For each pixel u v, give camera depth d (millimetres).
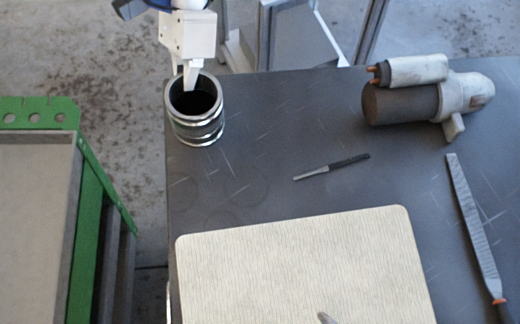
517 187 1007
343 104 1060
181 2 886
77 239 1214
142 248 1917
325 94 1067
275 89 1068
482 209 990
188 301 914
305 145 1027
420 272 941
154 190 1995
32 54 2189
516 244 968
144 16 2268
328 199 989
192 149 1018
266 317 908
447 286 938
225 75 1077
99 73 2165
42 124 1223
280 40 1944
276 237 957
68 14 2262
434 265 950
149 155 2044
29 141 1249
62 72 2163
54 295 1083
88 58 2189
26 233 1184
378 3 1590
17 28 2232
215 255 943
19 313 1124
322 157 1019
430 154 1026
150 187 1999
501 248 964
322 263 943
